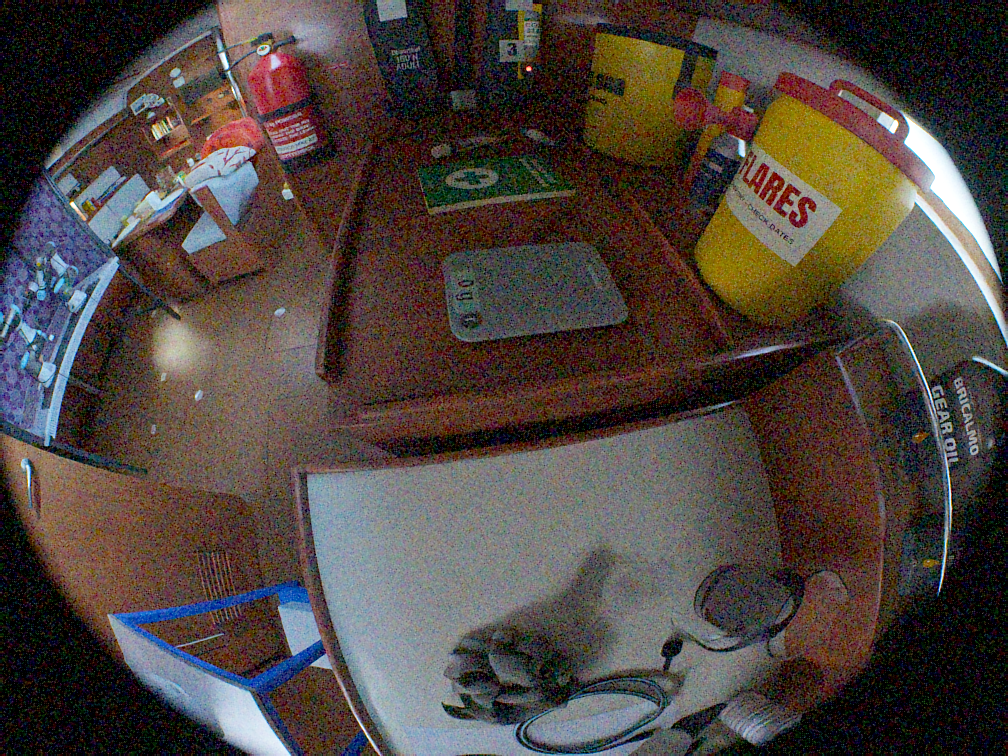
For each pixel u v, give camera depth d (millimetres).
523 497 332
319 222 759
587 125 477
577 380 267
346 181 658
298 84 324
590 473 342
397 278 358
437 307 337
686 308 336
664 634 242
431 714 190
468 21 301
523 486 337
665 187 463
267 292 1590
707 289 350
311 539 301
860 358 249
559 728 174
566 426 415
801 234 201
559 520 319
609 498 328
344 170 626
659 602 264
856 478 182
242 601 586
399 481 340
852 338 192
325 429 1230
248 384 1324
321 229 784
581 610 268
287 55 261
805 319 333
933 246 129
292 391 1307
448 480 341
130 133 1064
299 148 449
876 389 229
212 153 970
